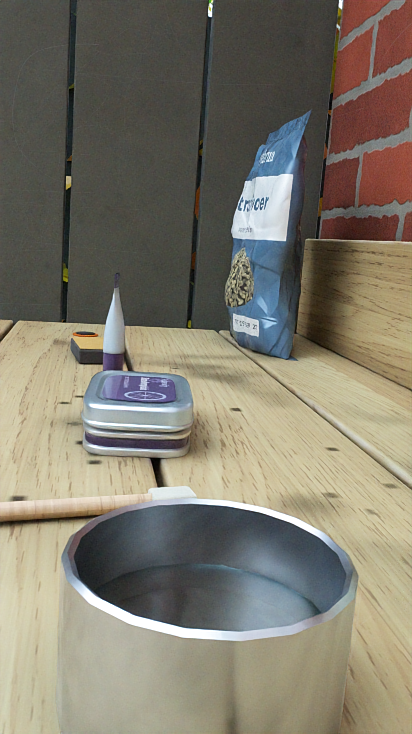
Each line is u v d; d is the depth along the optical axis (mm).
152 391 343
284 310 616
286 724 121
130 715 120
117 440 312
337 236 756
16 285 775
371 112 677
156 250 792
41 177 756
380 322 565
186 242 795
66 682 132
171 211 786
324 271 706
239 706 117
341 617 127
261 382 502
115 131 759
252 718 118
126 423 308
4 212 757
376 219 654
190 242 796
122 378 369
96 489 271
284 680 118
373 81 675
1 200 754
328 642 123
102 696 123
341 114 759
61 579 138
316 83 784
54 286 781
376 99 666
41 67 735
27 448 315
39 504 235
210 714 117
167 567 172
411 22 598
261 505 266
